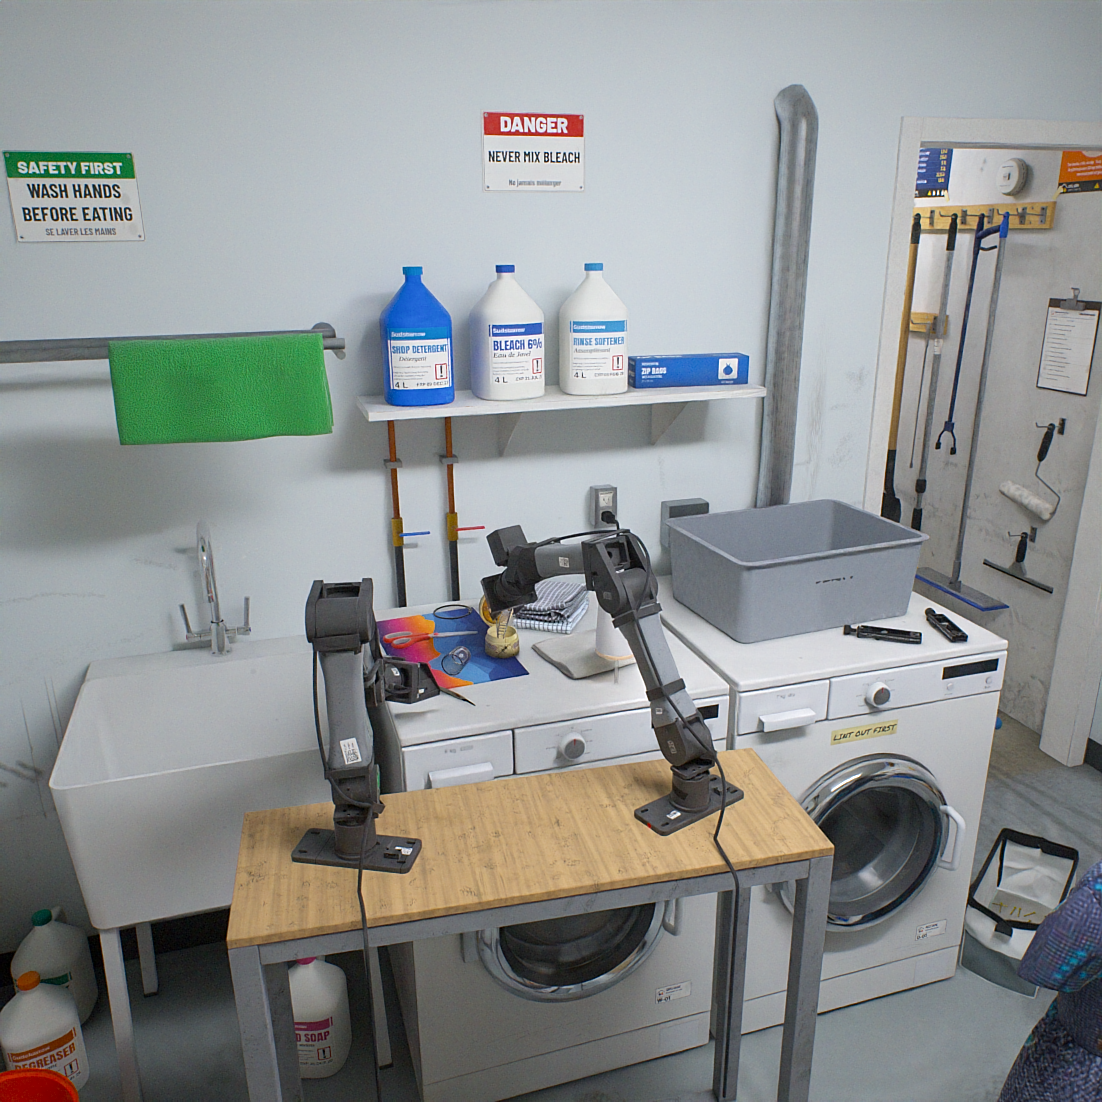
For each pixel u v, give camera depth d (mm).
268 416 1838
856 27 2383
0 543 2153
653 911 2032
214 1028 2341
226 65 2001
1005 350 3630
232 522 2294
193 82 1993
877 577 2218
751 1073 2203
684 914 2113
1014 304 3564
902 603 2279
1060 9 2535
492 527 2500
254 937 1292
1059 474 3447
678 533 2325
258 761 1856
